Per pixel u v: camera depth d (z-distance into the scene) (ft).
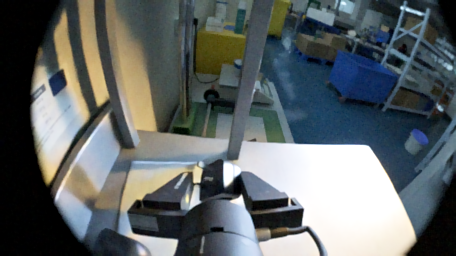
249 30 0.716
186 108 2.076
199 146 1.261
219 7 4.632
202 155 1.200
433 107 9.269
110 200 0.765
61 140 0.594
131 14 1.141
